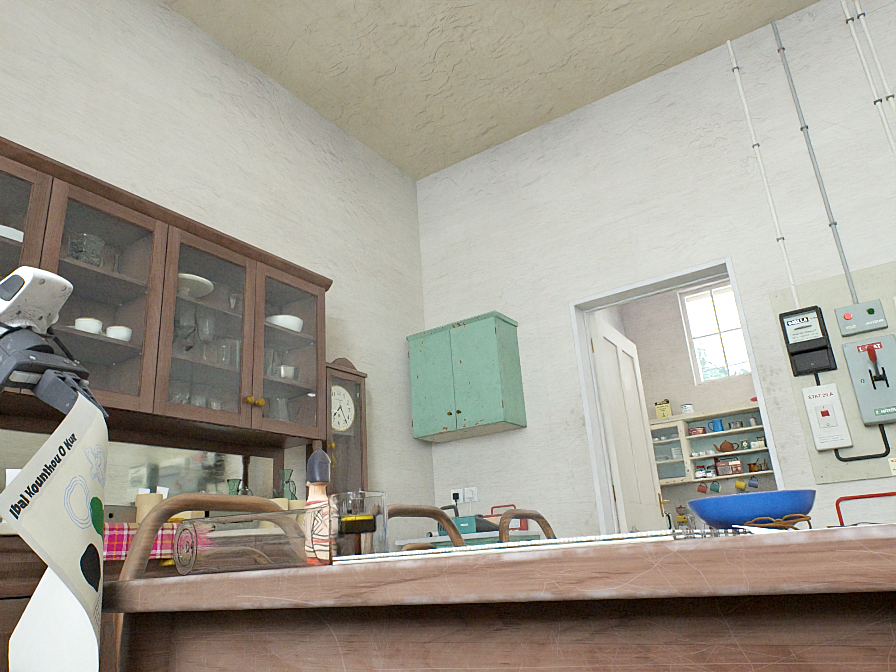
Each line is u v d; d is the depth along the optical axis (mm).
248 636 578
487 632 451
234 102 3404
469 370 3792
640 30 3536
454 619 468
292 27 3359
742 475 6873
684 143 3665
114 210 2312
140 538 890
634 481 3899
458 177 4563
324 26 3367
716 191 3495
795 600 355
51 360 704
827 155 3222
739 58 3601
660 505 4199
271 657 557
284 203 3538
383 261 4190
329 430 3197
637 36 3576
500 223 4260
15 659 653
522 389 3860
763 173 3357
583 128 4071
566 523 3525
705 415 7194
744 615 367
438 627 474
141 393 2230
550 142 4189
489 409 3653
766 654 357
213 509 1015
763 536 317
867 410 2775
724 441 7136
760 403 3125
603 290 3730
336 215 3896
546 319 3895
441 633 471
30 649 636
